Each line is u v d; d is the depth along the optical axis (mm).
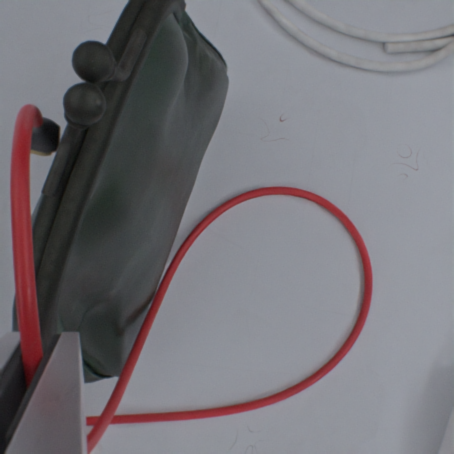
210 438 285
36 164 299
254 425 289
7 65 306
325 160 319
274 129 318
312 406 294
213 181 309
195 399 288
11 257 289
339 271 309
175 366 289
